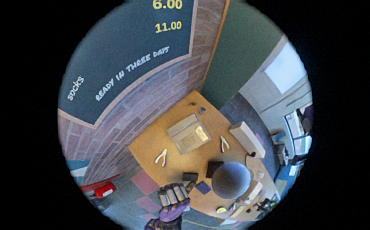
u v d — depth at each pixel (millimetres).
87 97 72
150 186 977
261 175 304
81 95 53
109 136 226
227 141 468
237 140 471
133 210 554
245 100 1784
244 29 109
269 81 889
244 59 229
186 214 714
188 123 404
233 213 192
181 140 429
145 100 295
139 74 168
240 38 160
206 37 220
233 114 1598
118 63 98
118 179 812
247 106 1718
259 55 153
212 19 128
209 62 403
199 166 407
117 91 145
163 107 460
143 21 56
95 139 156
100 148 195
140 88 231
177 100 539
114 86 128
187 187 249
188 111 528
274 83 798
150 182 1014
